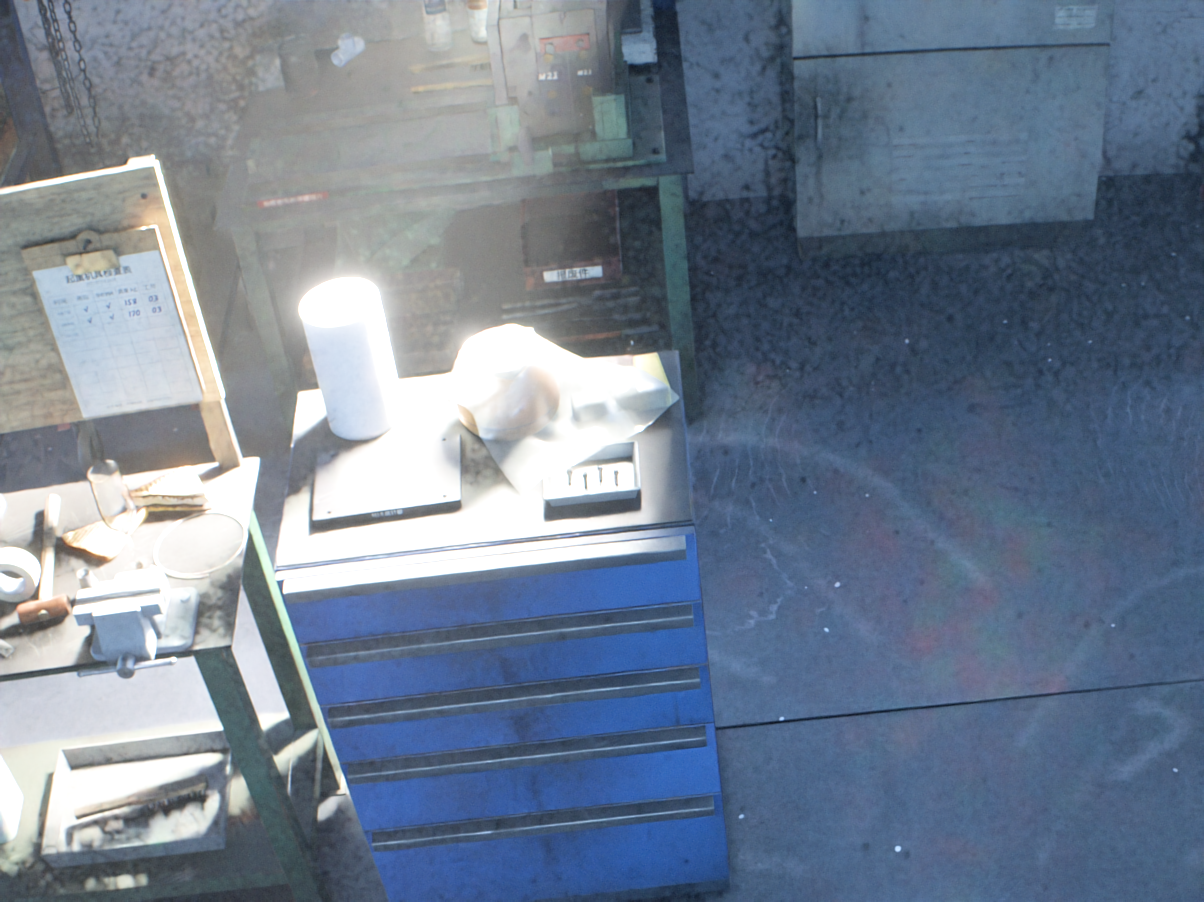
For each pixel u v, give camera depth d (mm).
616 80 3814
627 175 3664
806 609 3842
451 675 2772
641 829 3158
